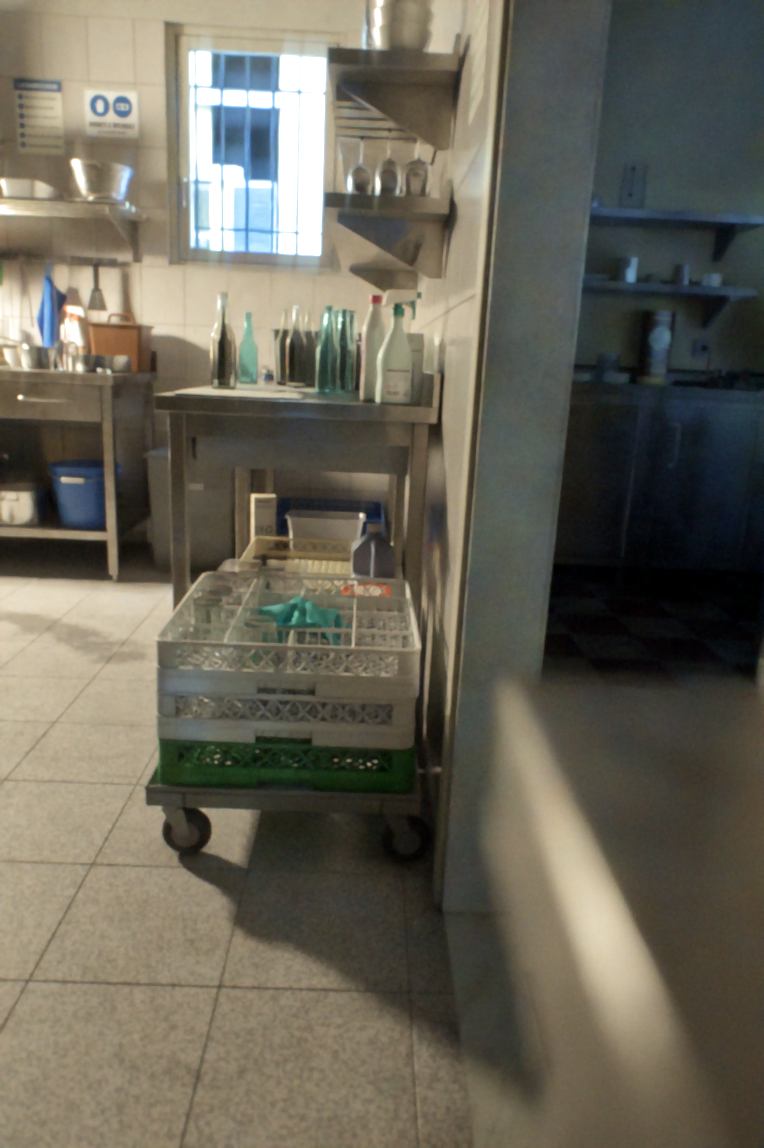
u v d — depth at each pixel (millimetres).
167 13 3470
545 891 146
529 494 1269
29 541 4067
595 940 116
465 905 1464
